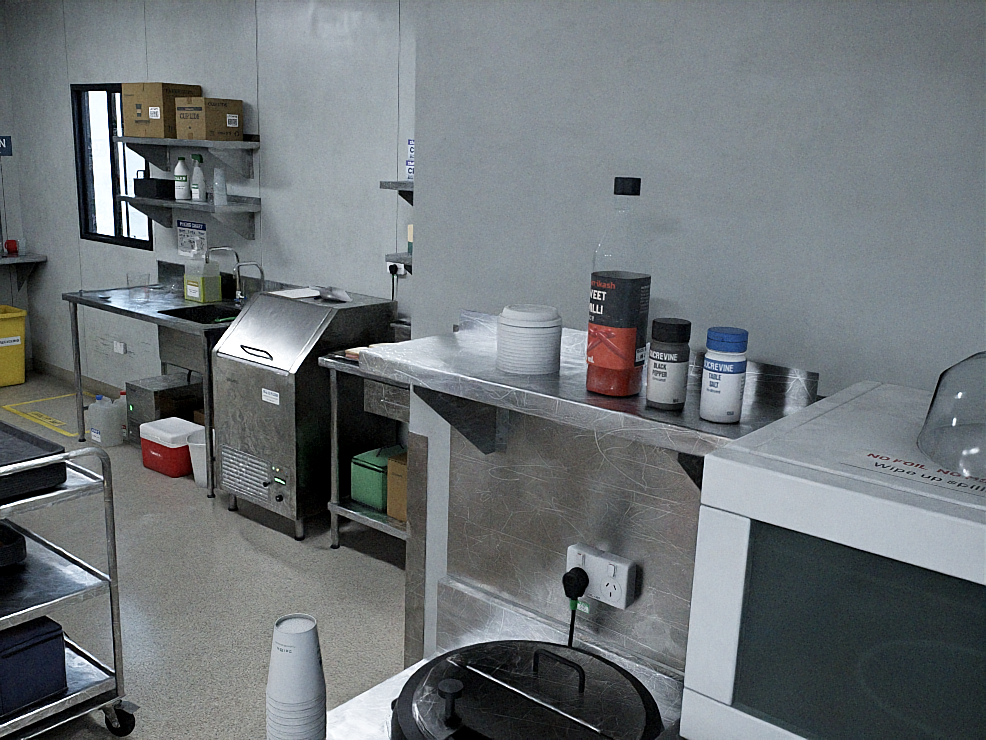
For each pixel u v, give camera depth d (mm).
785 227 1282
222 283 5636
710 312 1372
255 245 5422
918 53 1144
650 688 1511
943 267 1164
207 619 3738
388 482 4214
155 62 5761
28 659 2790
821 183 1242
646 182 1404
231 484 4703
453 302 1686
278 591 3988
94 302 5375
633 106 1398
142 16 5771
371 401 4039
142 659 3440
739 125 1300
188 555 4296
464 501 1742
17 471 2598
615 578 1516
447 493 1771
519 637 1675
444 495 1777
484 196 1603
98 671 3013
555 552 1623
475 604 1731
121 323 6495
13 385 6986
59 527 4547
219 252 5652
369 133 4703
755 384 1340
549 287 1547
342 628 3706
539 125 1510
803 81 1236
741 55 1283
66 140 6575
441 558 1808
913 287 1190
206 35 5404
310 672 1410
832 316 1260
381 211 4736
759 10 1258
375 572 4194
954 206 1146
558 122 1486
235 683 3311
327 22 4768
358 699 1660
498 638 1708
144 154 5718
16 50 6819
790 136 1258
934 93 1140
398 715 1130
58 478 2759
